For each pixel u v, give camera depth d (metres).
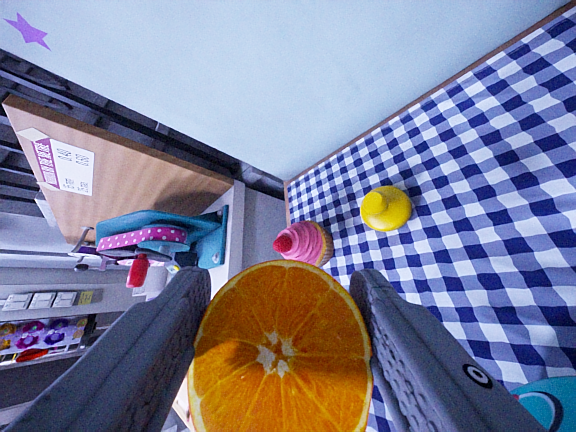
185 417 0.256
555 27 0.140
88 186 0.344
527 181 0.131
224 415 0.061
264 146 0.256
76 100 0.273
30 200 0.526
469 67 0.176
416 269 0.166
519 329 0.118
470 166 0.157
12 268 1.104
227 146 0.252
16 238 0.716
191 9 0.129
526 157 0.134
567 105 0.126
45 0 0.120
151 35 0.140
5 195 0.498
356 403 0.062
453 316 0.141
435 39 0.154
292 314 0.076
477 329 0.131
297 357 0.069
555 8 0.140
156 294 0.637
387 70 0.175
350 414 0.061
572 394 0.070
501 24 0.147
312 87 0.185
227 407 0.062
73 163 0.285
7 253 0.837
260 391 0.064
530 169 0.131
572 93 0.126
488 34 0.153
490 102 0.158
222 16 0.133
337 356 0.069
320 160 0.294
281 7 0.131
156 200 0.411
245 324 0.074
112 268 1.365
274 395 0.064
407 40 0.154
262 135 0.238
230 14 0.133
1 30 0.131
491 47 0.162
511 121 0.145
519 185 0.134
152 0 0.124
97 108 0.289
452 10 0.138
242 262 0.342
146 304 0.059
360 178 0.232
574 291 0.107
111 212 0.450
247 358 0.069
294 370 0.067
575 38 0.131
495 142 0.149
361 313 0.081
